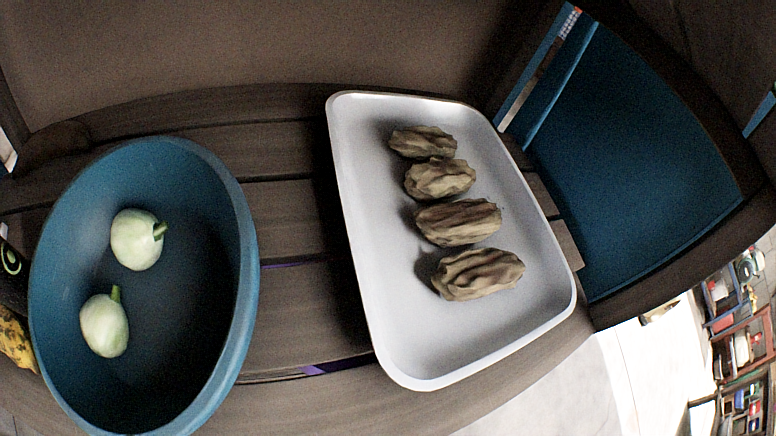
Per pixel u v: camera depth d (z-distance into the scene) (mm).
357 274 195
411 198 287
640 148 297
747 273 702
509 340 202
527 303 255
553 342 239
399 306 218
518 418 542
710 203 181
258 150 266
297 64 354
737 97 58
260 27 283
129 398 90
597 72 348
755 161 67
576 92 402
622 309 230
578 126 412
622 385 657
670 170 248
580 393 615
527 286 267
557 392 607
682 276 156
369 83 426
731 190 143
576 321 263
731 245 98
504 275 229
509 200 332
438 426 168
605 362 705
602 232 382
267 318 182
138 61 225
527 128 537
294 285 204
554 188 486
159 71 258
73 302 94
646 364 742
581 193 424
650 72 248
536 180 392
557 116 455
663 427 532
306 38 323
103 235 143
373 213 262
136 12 170
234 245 180
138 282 148
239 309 121
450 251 264
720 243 112
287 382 160
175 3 196
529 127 531
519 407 562
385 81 431
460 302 235
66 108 180
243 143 265
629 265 326
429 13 338
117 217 127
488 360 183
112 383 89
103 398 69
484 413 182
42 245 70
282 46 321
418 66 421
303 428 143
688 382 729
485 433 505
